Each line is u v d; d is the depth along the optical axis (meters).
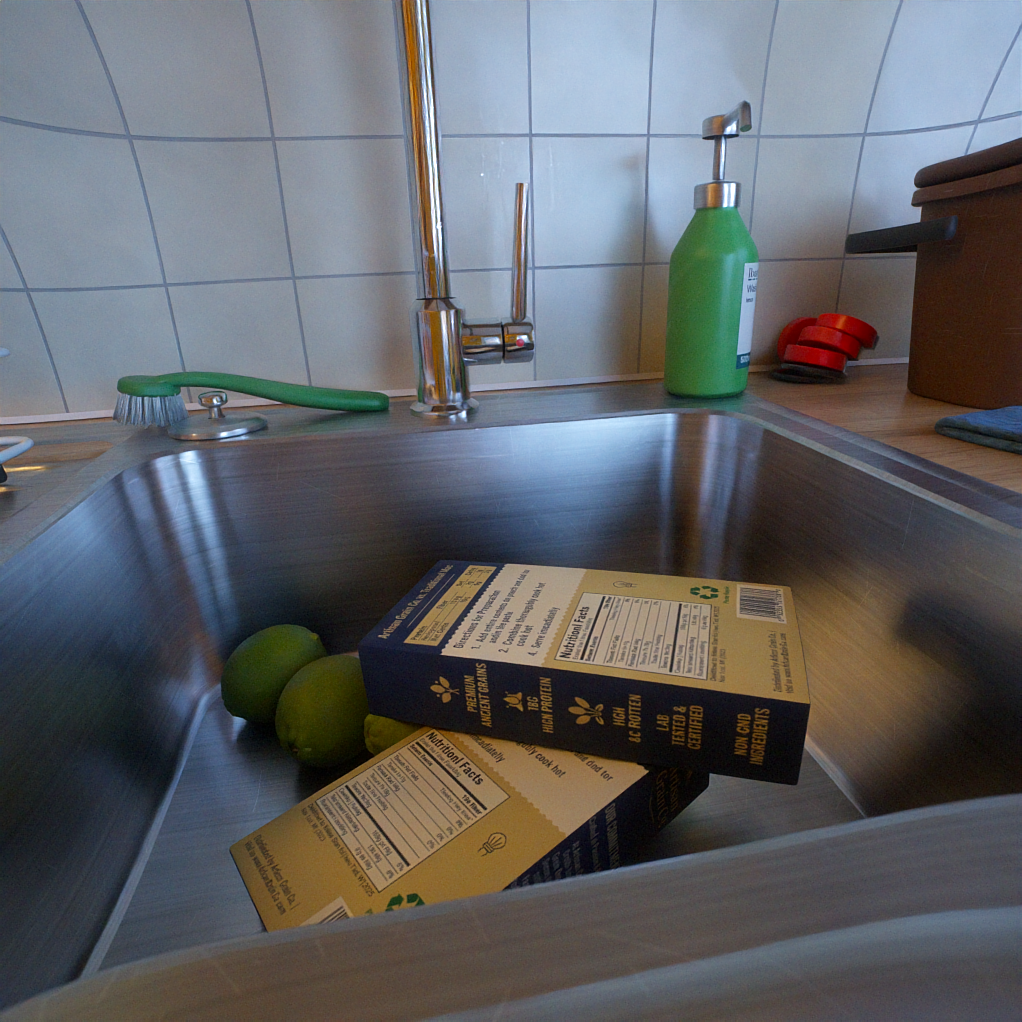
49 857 0.264
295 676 0.377
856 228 0.580
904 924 0.107
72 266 0.482
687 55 0.501
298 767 0.383
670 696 0.270
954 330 0.452
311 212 0.497
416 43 0.388
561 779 0.288
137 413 0.451
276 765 0.385
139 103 0.452
